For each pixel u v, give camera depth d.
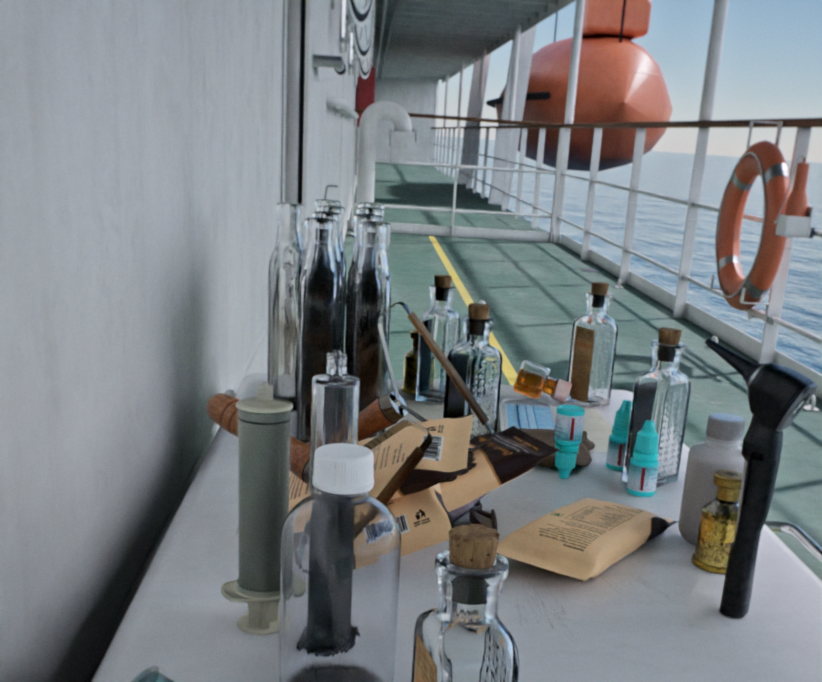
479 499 0.858
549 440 1.050
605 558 0.741
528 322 5.539
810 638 0.679
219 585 0.696
